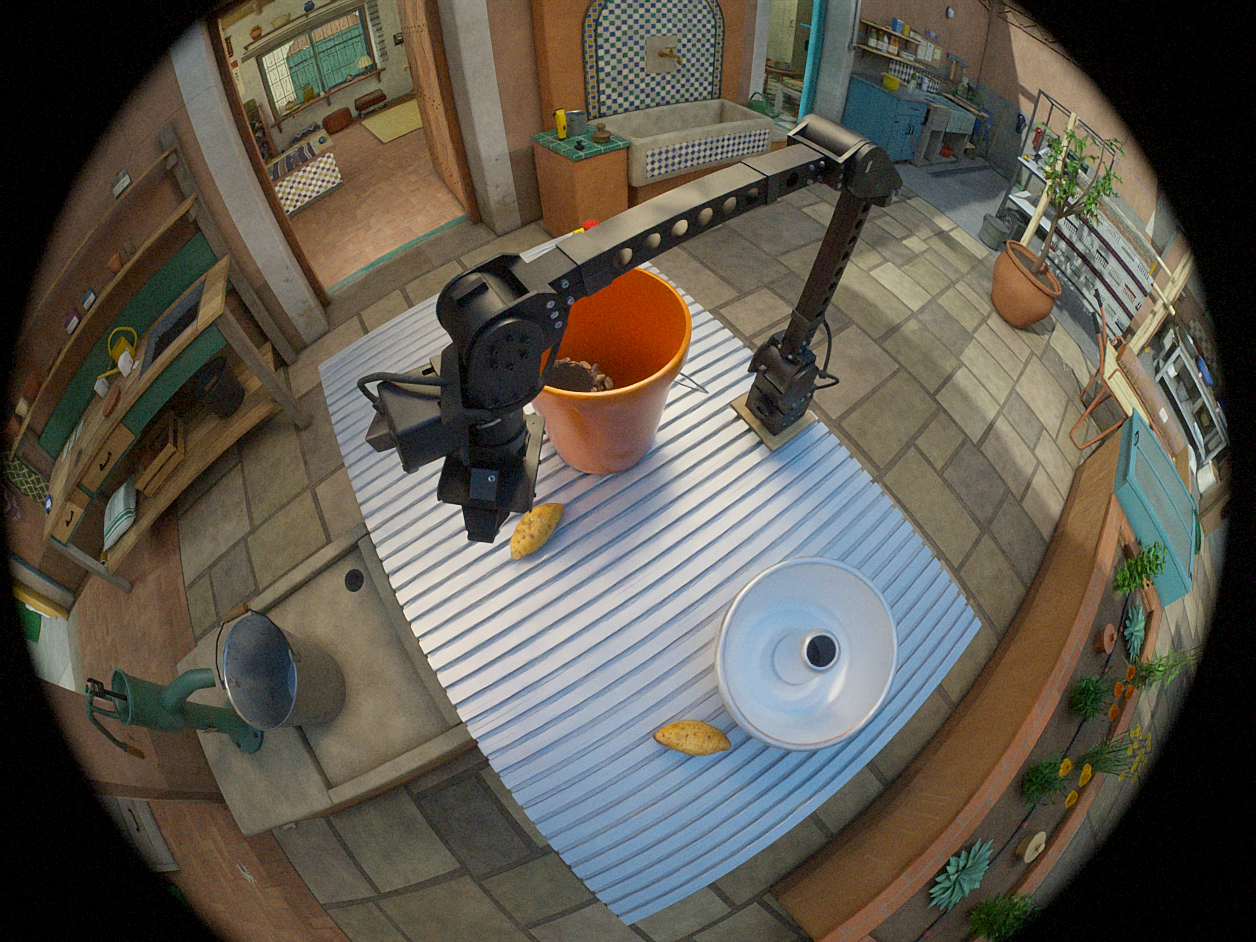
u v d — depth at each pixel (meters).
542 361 0.768
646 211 0.325
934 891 0.537
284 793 0.696
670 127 2.138
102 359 0.996
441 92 1.641
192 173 0.906
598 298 0.727
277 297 1.733
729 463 0.833
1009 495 1.567
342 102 4.092
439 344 0.975
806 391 0.744
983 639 1.297
